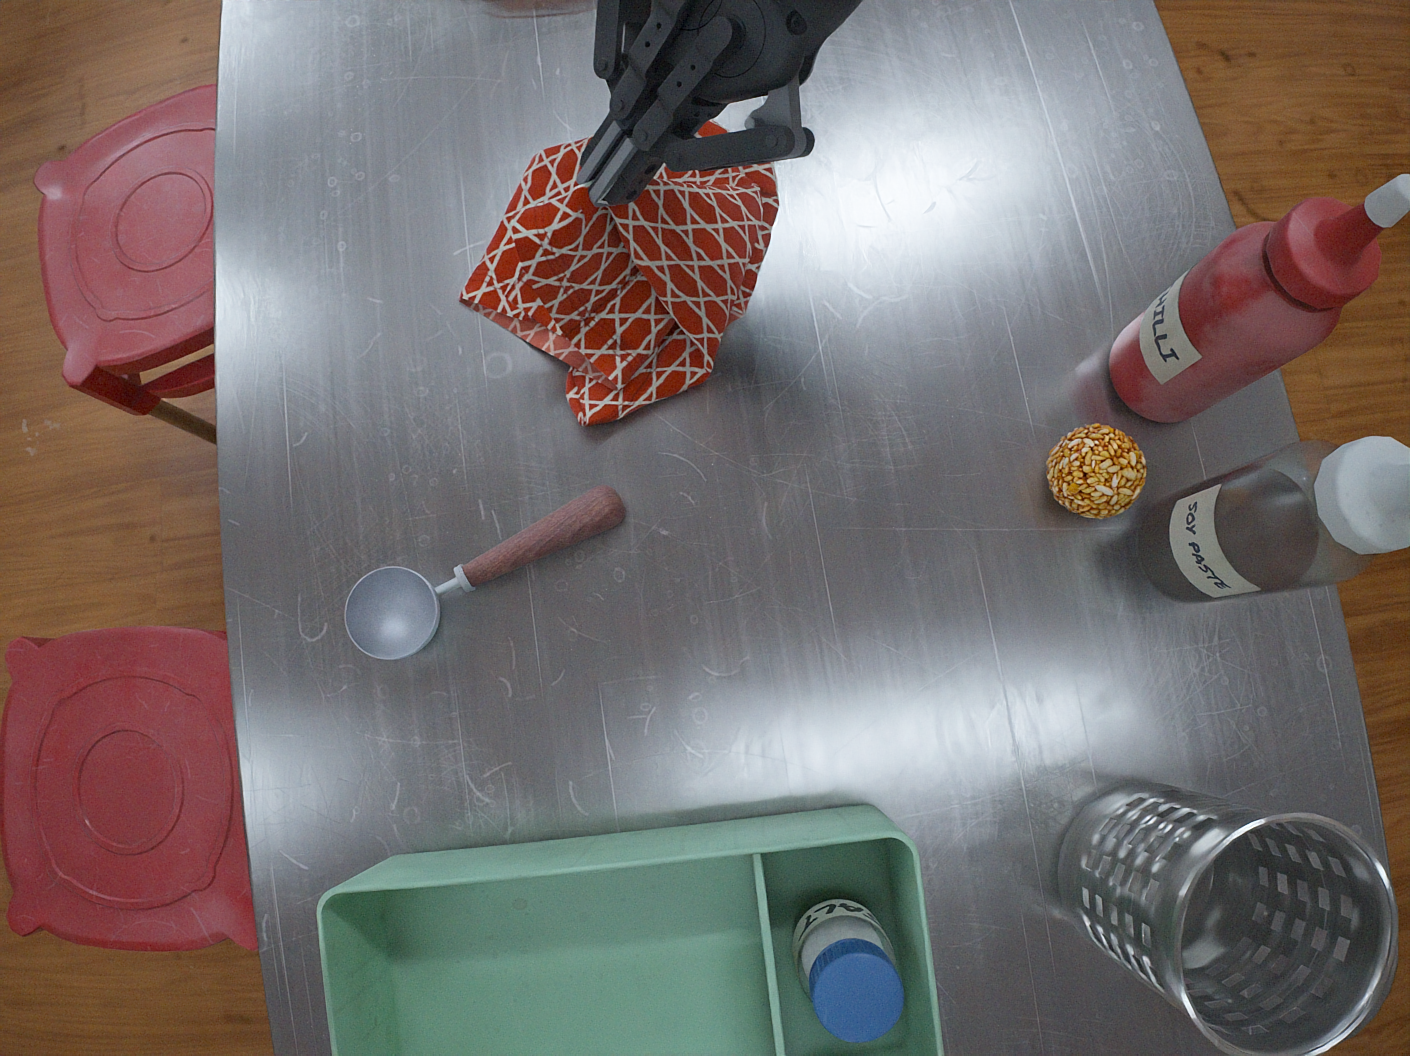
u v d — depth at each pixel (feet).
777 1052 1.111
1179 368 1.255
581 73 1.615
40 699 2.375
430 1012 1.334
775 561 1.446
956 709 1.395
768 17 0.977
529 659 1.435
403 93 1.625
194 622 3.960
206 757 2.330
